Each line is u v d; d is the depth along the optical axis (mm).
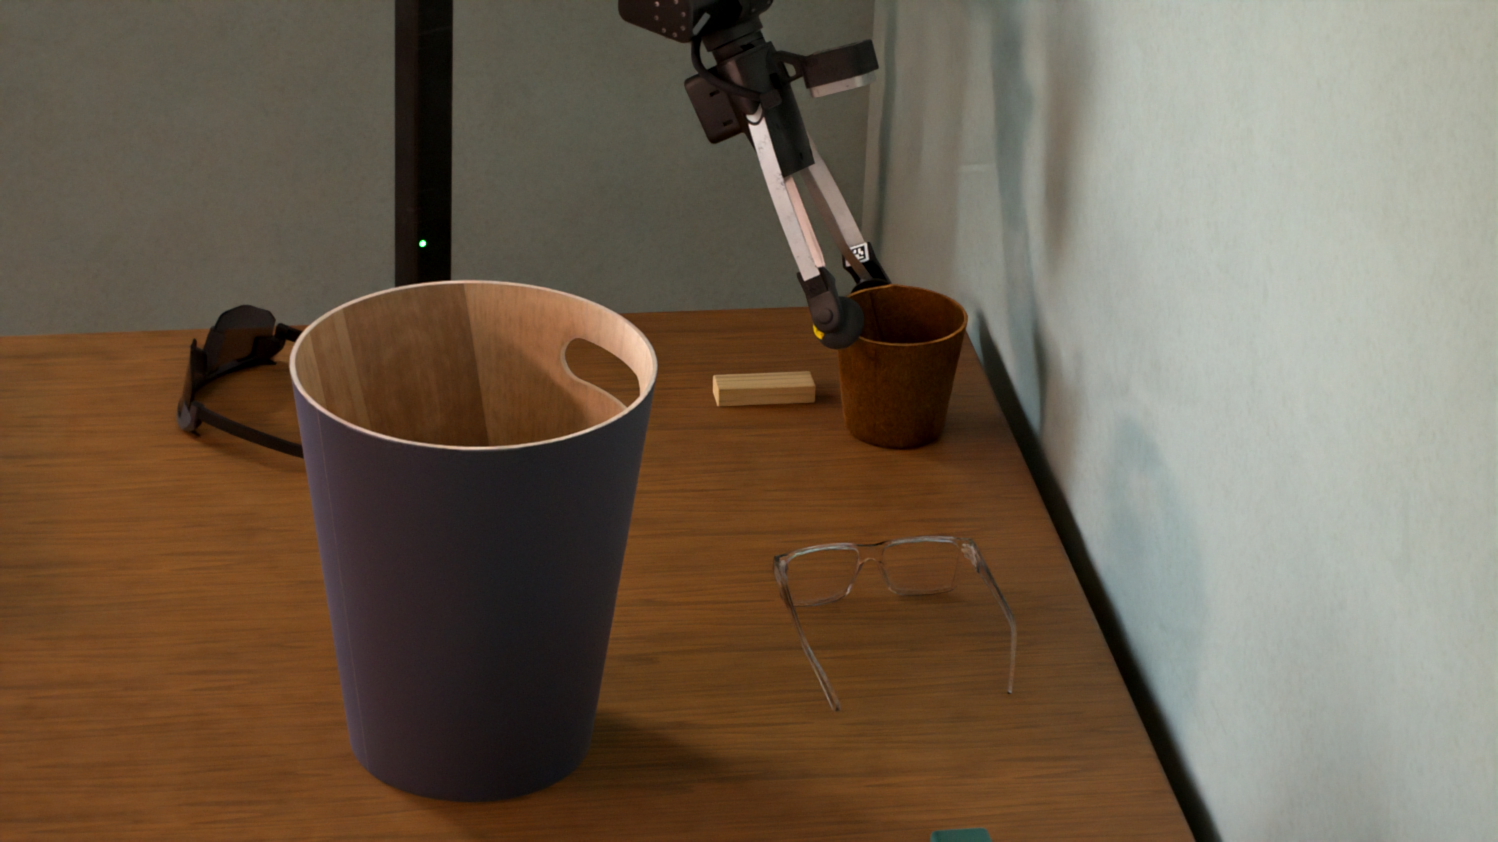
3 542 2974
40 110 3680
